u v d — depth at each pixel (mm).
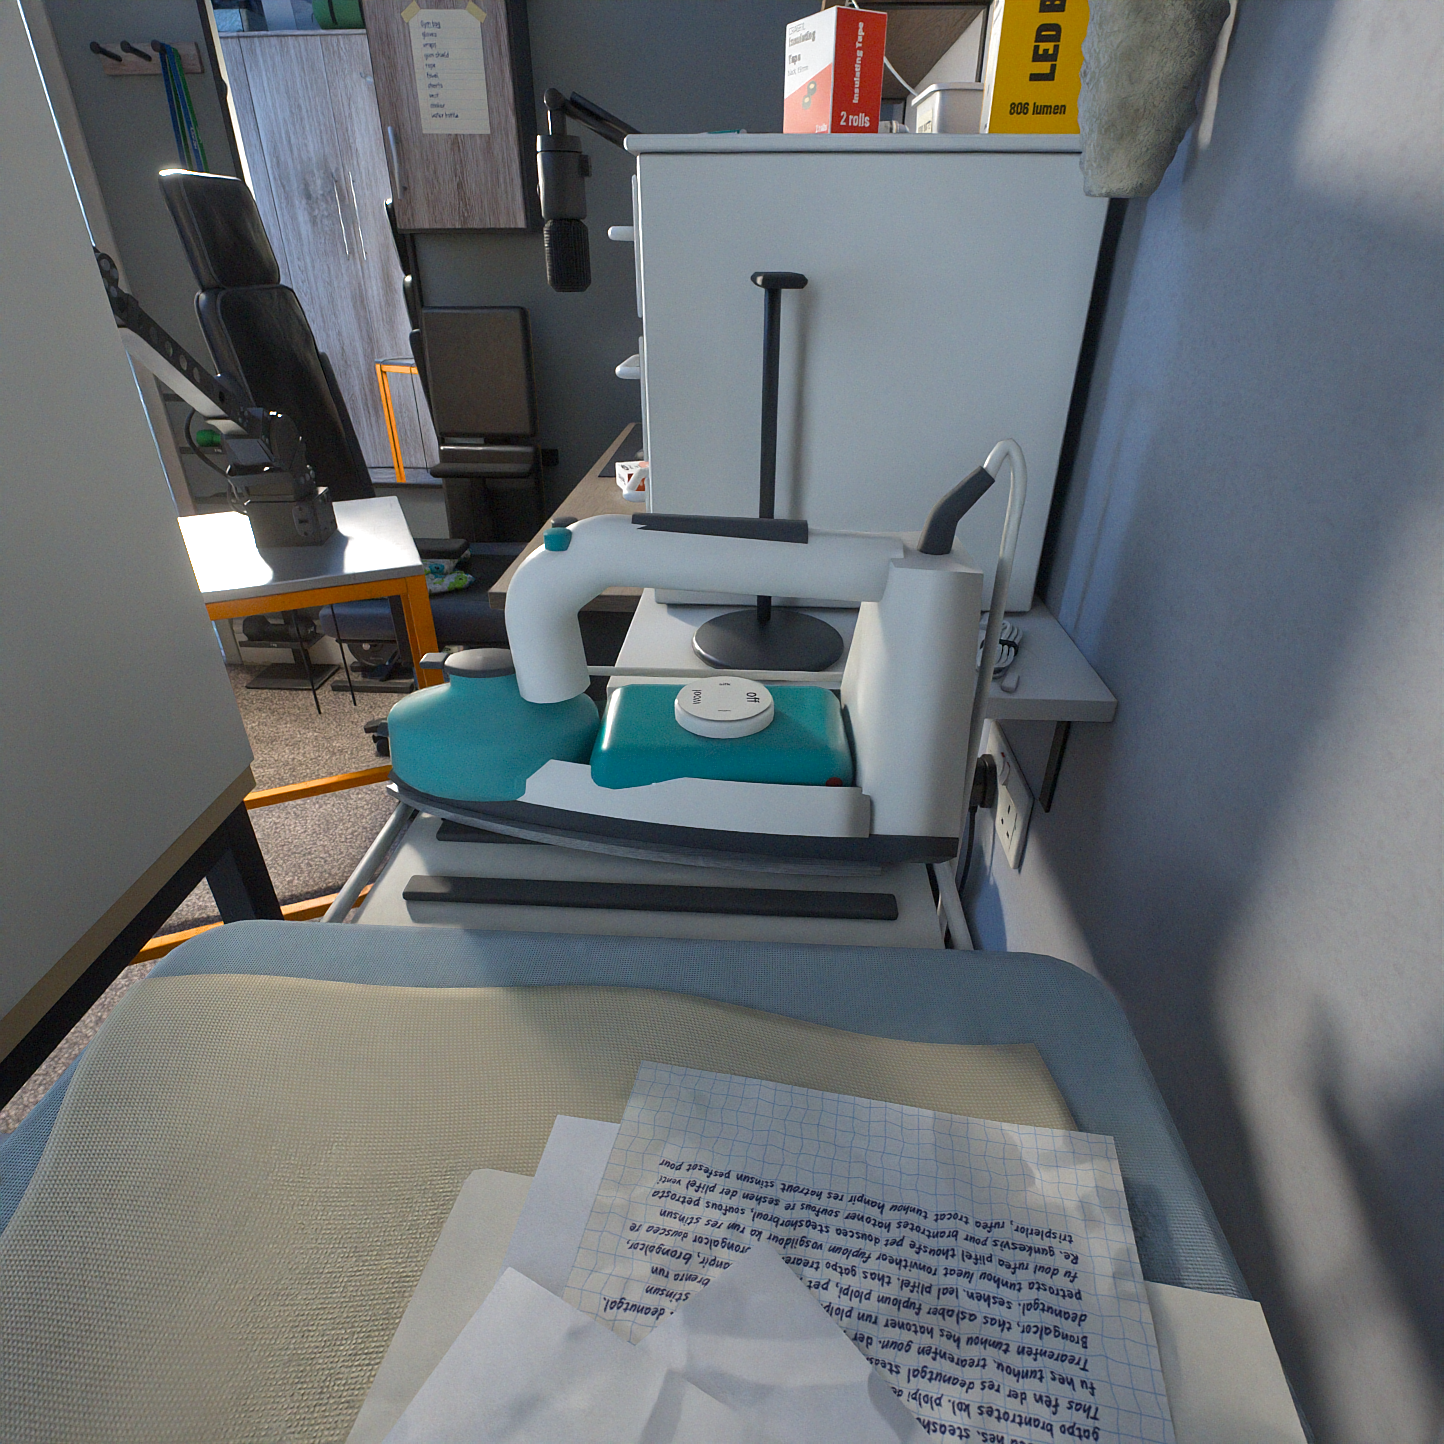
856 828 367
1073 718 596
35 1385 197
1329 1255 355
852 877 387
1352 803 352
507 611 371
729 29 1785
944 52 1261
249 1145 251
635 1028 290
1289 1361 378
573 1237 227
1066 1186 238
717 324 618
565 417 2207
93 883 565
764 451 617
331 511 1296
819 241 588
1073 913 660
